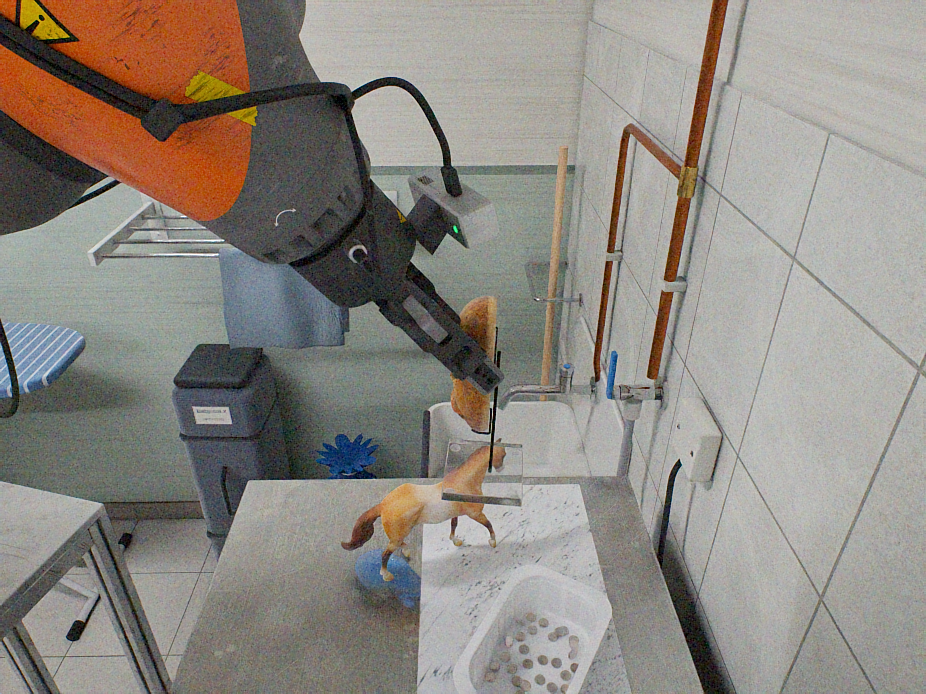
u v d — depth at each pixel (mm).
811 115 624
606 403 1368
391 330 1997
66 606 2062
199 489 1961
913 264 477
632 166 1202
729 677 801
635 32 1203
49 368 1622
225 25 293
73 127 295
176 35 280
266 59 312
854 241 546
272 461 1986
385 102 1655
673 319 989
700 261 881
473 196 416
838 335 570
